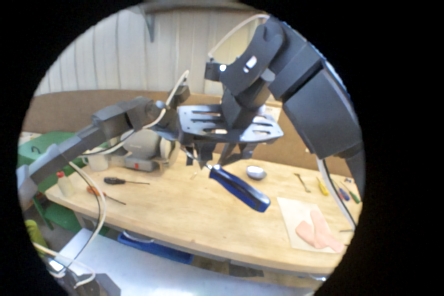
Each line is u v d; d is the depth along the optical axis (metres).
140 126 0.291
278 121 0.801
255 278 0.875
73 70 1.078
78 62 1.049
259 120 0.211
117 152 0.737
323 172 0.127
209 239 0.435
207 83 0.914
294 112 0.091
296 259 0.381
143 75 0.983
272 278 0.871
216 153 0.987
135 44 0.905
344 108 0.065
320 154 0.086
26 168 0.196
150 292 0.449
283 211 0.546
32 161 0.779
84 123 1.149
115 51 0.941
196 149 0.249
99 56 0.994
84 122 1.144
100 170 0.708
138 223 0.468
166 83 0.987
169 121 0.350
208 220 0.497
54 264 0.467
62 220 1.173
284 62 0.102
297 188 0.687
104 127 0.249
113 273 0.488
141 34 0.855
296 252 0.400
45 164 0.199
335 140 0.076
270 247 0.417
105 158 0.714
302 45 0.085
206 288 0.472
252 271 0.911
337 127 0.072
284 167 0.871
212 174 0.262
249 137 0.188
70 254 0.520
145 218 0.487
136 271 0.504
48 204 1.577
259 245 0.422
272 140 0.218
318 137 0.084
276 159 0.903
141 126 0.292
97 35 0.915
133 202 0.547
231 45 0.791
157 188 0.628
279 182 0.725
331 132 0.076
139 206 0.532
